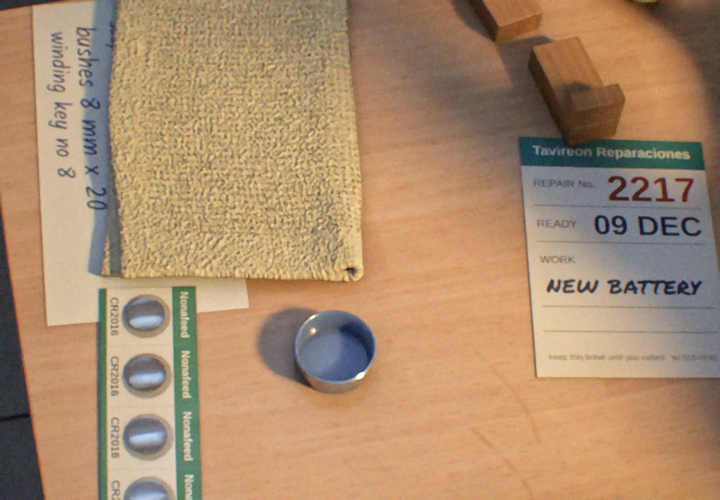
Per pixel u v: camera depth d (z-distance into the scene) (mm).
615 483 861
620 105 944
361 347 888
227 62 965
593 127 954
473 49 995
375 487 852
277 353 887
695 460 870
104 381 870
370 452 862
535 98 980
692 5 1024
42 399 865
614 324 907
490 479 858
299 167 935
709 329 909
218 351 885
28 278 900
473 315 906
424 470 859
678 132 975
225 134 942
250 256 902
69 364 876
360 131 961
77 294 896
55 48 976
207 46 972
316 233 912
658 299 916
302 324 878
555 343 899
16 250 908
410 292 910
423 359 890
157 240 903
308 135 945
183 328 889
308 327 882
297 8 988
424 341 896
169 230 907
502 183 949
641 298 916
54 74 967
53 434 855
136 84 953
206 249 902
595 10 1016
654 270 925
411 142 959
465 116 970
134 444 851
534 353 896
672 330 907
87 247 911
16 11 989
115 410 863
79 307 892
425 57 990
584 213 941
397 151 955
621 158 962
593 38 1005
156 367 874
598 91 942
